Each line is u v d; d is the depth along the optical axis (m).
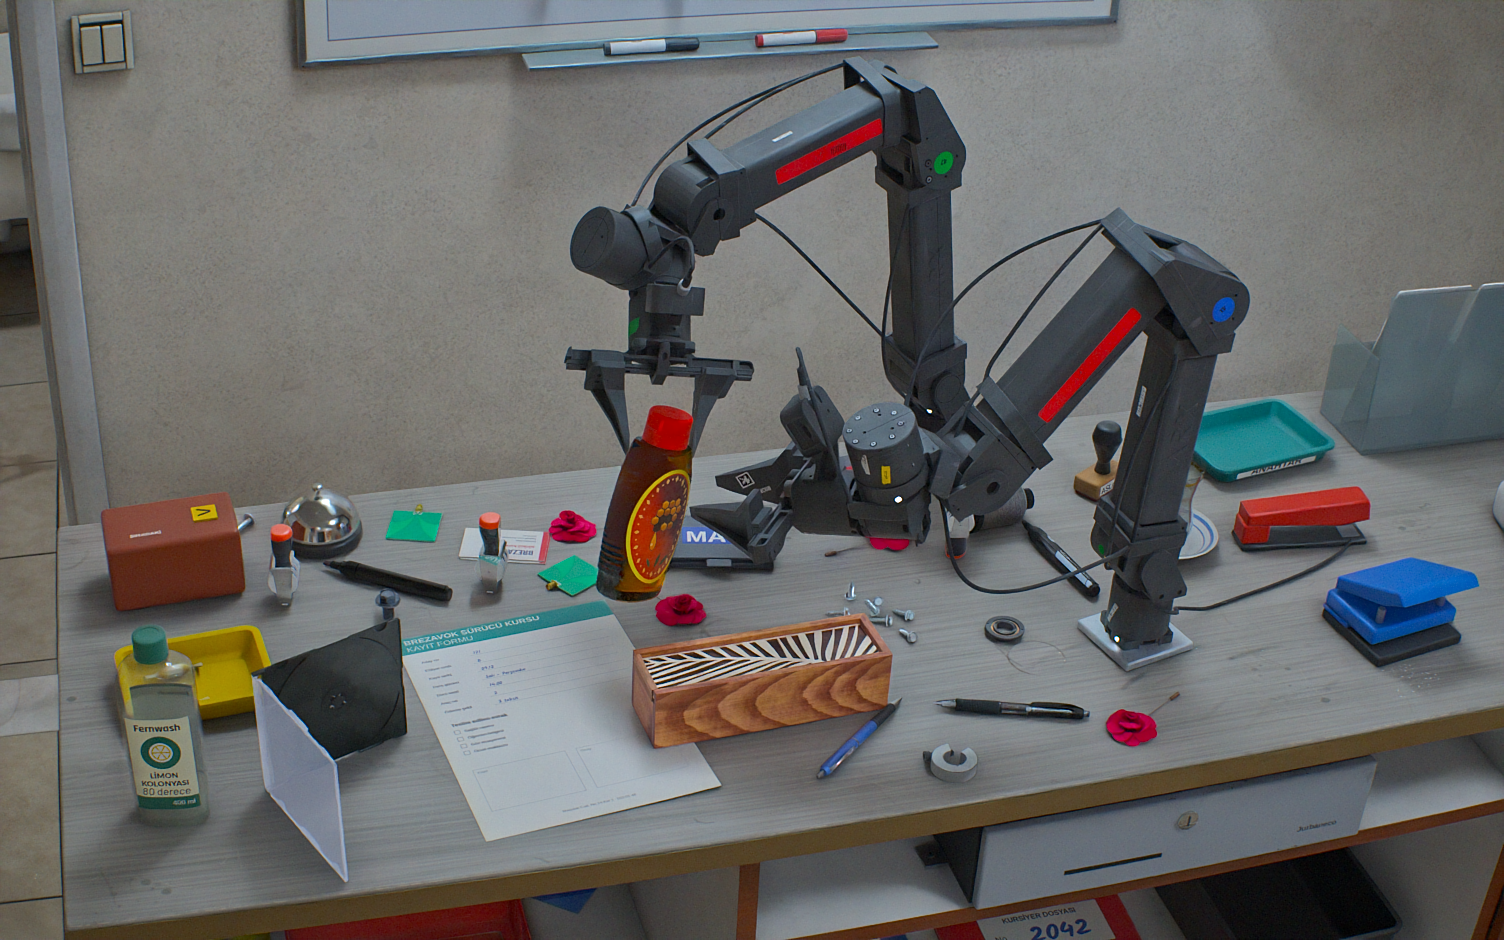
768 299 3.233
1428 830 2.248
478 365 3.148
